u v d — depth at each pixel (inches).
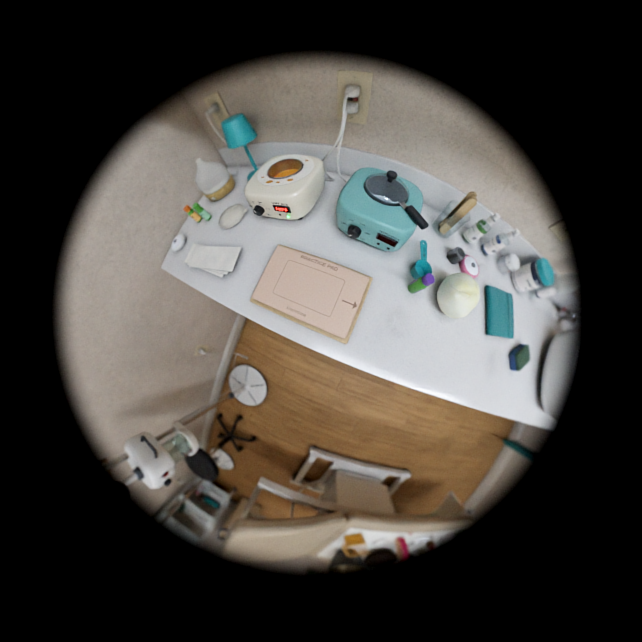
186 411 32.53
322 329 12.90
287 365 48.63
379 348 13.14
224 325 41.65
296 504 40.12
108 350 11.61
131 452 8.37
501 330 11.00
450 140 6.54
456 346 12.30
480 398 11.08
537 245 8.05
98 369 10.06
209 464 25.26
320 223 15.12
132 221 10.56
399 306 13.40
